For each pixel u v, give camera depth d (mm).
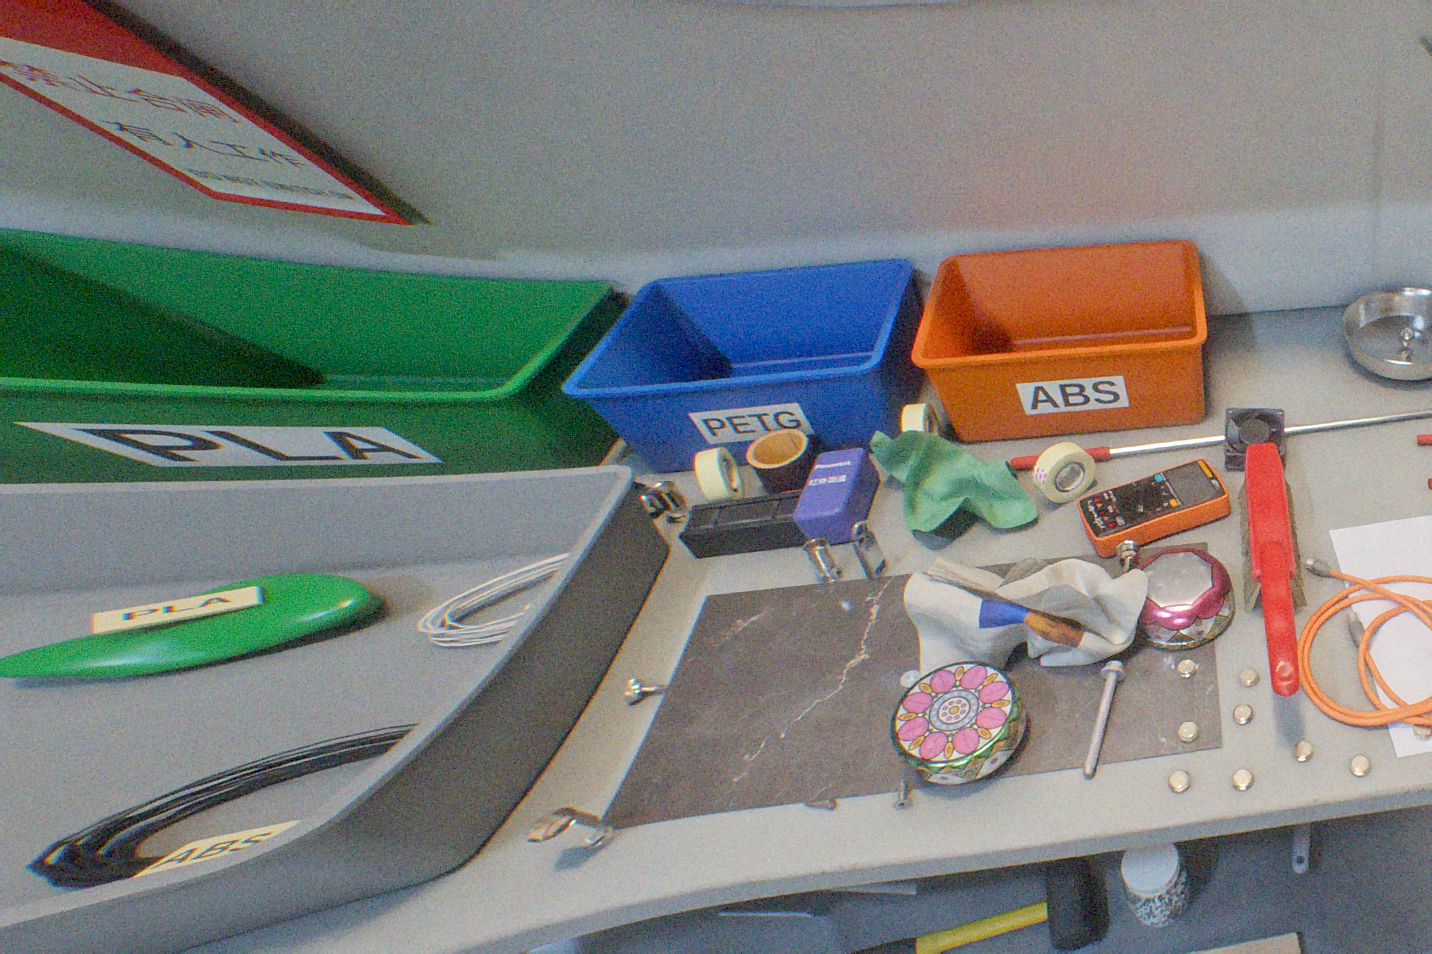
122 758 666
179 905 547
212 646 703
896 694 682
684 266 914
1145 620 694
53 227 884
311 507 722
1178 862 1066
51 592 753
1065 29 813
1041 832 607
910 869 600
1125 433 905
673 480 850
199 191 859
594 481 731
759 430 834
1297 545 792
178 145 814
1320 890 1150
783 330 957
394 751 556
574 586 663
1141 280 983
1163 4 811
